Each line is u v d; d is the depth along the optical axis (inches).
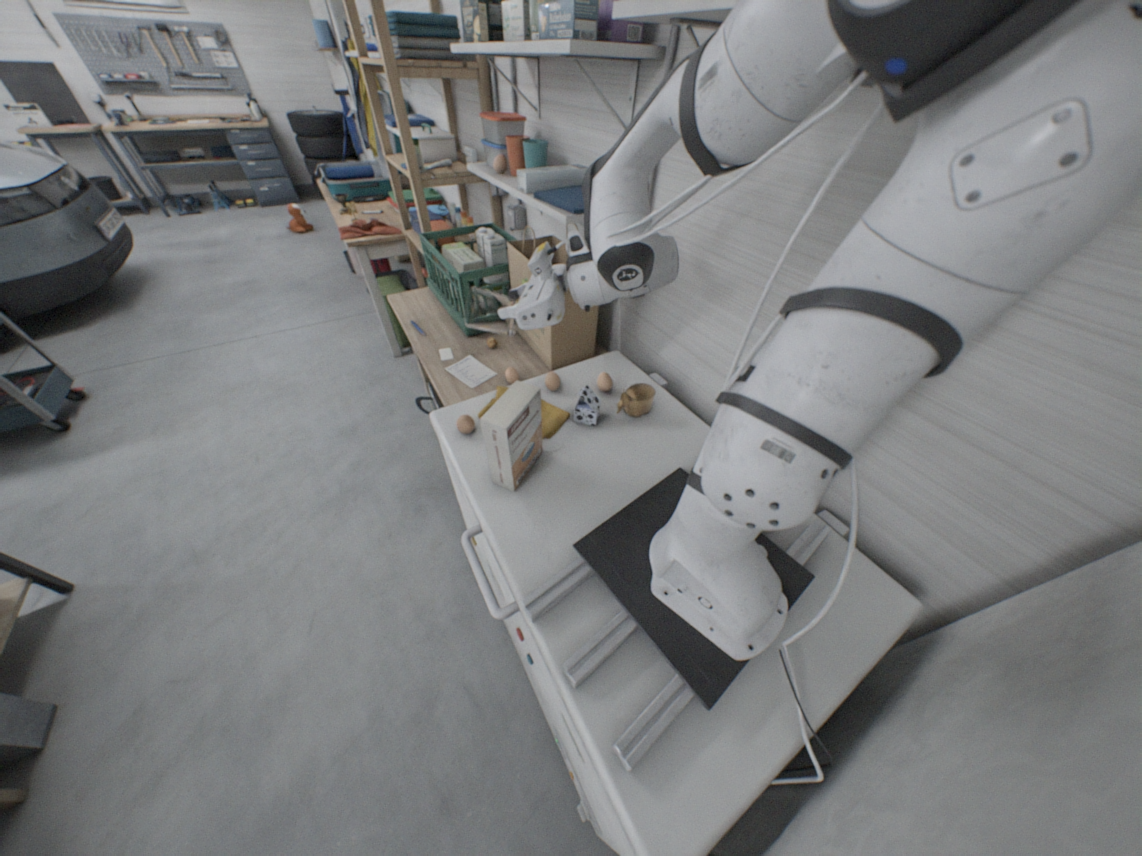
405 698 47.28
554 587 23.78
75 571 57.43
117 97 163.90
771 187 27.54
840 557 26.91
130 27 155.02
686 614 22.08
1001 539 23.05
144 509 65.46
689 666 20.48
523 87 50.22
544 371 48.70
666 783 18.14
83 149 167.54
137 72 162.36
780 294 29.70
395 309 59.45
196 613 53.67
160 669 48.71
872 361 10.50
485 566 45.01
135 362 95.75
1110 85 6.56
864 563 26.63
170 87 169.11
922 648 25.10
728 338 35.48
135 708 45.77
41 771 41.57
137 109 164.40
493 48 36.03
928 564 27.14
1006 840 9.66
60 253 96.12
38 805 39.72
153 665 49.01
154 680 47.85
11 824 38.70
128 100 160.37
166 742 43.62
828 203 24.81
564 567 25.77
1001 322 19.92
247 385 90.52
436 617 54.24
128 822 39.04
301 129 182.33
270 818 39.54
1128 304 16.45
